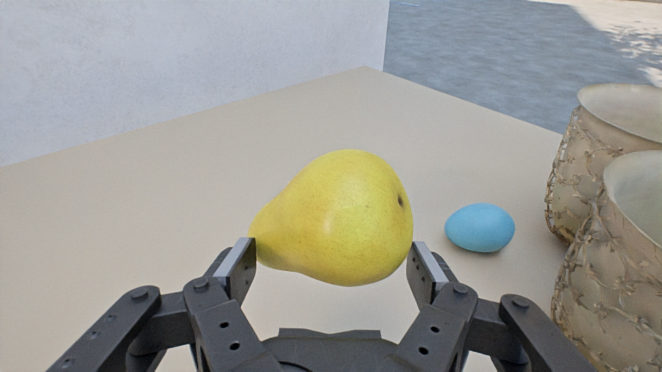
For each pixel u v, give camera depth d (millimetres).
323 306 308
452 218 352
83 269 344
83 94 682
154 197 443
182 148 551
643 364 182
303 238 120
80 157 527
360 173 121
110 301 313
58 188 460
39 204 431
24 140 654
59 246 370
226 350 73
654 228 237
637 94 318
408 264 149
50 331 289
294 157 527
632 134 237
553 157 526
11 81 599
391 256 120
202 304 96
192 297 99
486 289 323
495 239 327
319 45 1030
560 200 331
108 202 434
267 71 950
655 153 215
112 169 499
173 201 436
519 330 90
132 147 553
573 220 320
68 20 609
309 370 75
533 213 415
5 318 299
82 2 610
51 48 613
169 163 512
